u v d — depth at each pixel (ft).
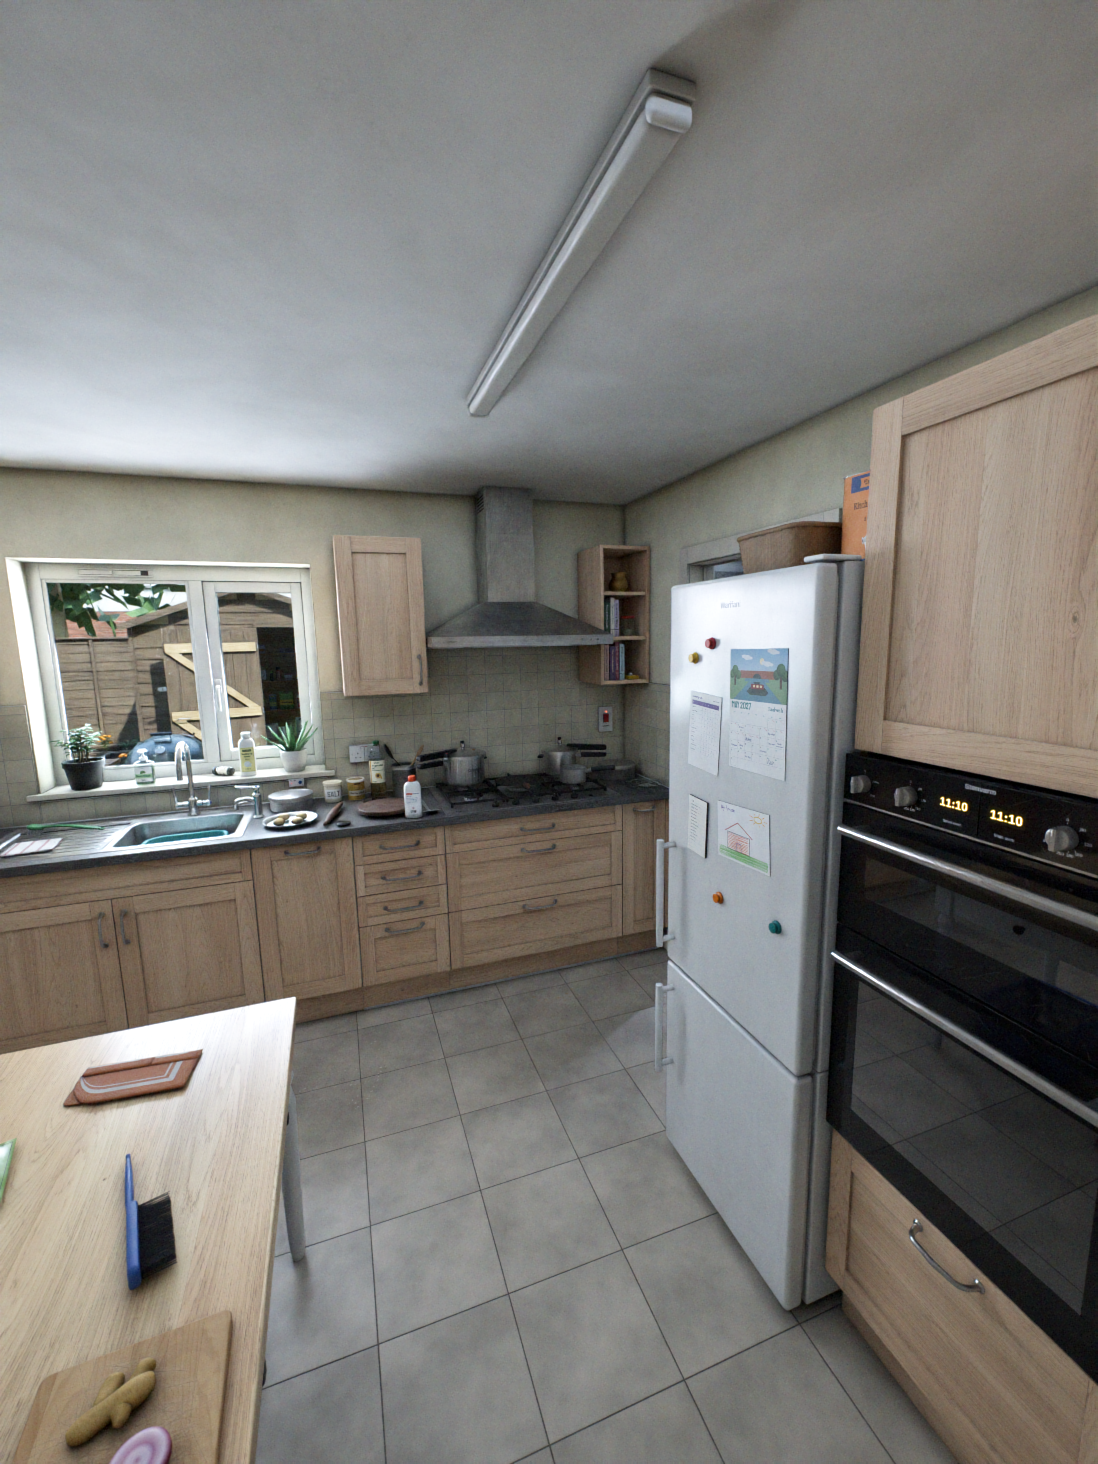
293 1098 5.442
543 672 11.455
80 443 7.487
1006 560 3.315
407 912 9.264
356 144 3.048
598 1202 6.178
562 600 11.418
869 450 6.338
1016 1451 3.609
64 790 9.264
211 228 3.647
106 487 8.834
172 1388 2.572
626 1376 4.722
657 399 6.406
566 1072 8.030
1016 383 3.183
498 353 5.152
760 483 7.943
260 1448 4.337
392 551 9.288
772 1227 5.098
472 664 10.977
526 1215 6.052
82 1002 7.969
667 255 3.981
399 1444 4.345
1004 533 3.315
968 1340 3.854
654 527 10.564
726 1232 5.845
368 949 9.136
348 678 9.321
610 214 3.332
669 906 6.370
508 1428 4.423
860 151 3.147
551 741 11.700
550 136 3.019
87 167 3.165
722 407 6.663
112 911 7.928
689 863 5.938
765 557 5.519
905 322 4.897
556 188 3.370
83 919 7.823
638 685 11.464
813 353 5.413
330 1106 7.513
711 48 2.580
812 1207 4.949
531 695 11.436
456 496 10.512
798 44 2.569
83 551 8.845
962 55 2.631
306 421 6.871
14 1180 3.664
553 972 10.432
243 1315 2.908
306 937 8.829
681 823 6.028
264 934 8.601
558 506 11.147
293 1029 5.080
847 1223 4.736
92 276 4.101
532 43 2.545
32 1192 3.582
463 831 9.417
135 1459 2.269
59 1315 2.921
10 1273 3.121
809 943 4.540
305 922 8.796
